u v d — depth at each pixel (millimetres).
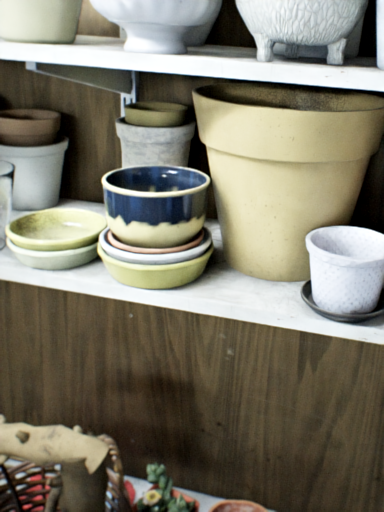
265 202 711
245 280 760
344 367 1024
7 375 1209
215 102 680
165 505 1040
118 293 725
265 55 627
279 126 655
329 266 652
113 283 729
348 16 604
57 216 843
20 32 660
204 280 753
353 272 646
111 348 1128
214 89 828
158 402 1139
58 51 654
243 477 1142
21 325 1164
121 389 1151
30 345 1173
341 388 1037
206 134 722
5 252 799
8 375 1208
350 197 749
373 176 918
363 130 689
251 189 710
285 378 1058
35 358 1179
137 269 696
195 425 1134
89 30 959
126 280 715
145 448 1178
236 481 1149
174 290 721
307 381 1049
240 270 779
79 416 1195
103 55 643
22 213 950
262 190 705
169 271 705
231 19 901
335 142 674
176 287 729
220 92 840
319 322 673
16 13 650
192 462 1161
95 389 1166
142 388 1138
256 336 1047
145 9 595
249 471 1134
